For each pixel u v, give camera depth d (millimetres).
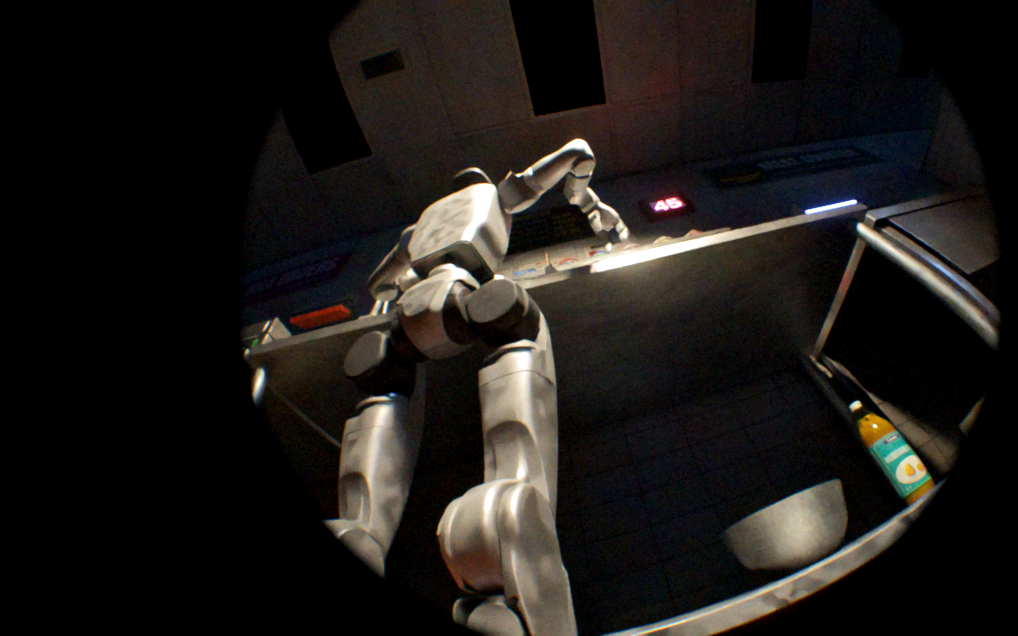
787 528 487
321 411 820
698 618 298
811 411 1128
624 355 969
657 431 1149
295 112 1960
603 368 983
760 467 1009
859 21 2499
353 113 2113
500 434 364
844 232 880
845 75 2808
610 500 988
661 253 785
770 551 486
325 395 787
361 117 2148
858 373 1213
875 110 3102
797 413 1131
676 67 2491
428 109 2250
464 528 242
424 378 541
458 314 488
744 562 529
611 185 2821
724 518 910
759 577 775
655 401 1172
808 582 306
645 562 845
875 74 2854
